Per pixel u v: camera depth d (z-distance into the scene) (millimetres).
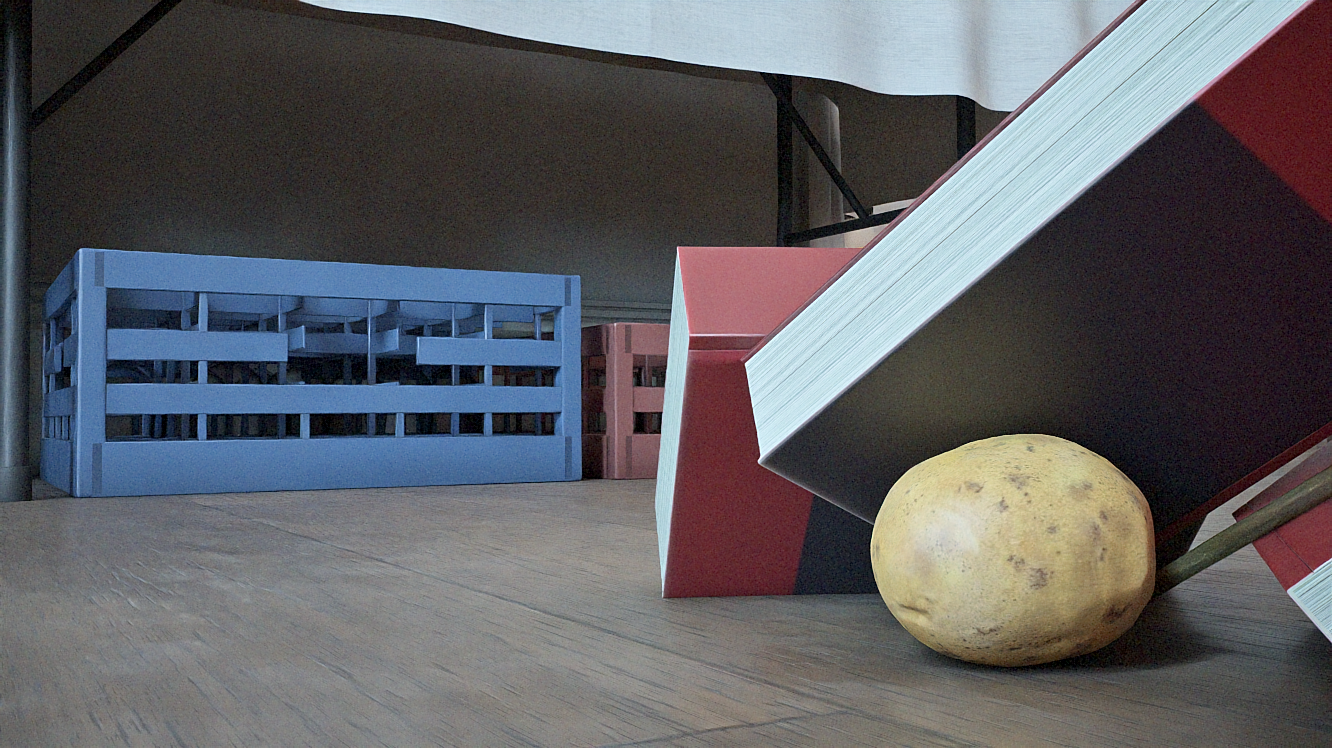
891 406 353
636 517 872
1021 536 317
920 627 332
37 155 1729
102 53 1394
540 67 2101
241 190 1858
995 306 331
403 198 1977
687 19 1334
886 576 333
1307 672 334
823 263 421
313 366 1740
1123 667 342
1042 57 1560
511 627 413
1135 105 310
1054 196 318
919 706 297
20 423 1120
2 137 1144
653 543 689
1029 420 362
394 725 282
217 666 352
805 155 2335
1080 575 318
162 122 1808
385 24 1934
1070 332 339
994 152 345
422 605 464
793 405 367
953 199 350
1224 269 329
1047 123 333
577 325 1397
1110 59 324
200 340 1205
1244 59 287
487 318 1349
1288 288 335
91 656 369
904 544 328
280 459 1235
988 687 317
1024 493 322
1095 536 320
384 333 1347
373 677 335
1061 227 315
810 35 1395
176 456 1189
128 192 1783
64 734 277
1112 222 315
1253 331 345
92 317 1158
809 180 2325
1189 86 298
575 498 1088
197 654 370
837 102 2358
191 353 1201
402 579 541
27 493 1118
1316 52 287
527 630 407
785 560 469
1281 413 368
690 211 2232
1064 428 365
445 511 944
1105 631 329
